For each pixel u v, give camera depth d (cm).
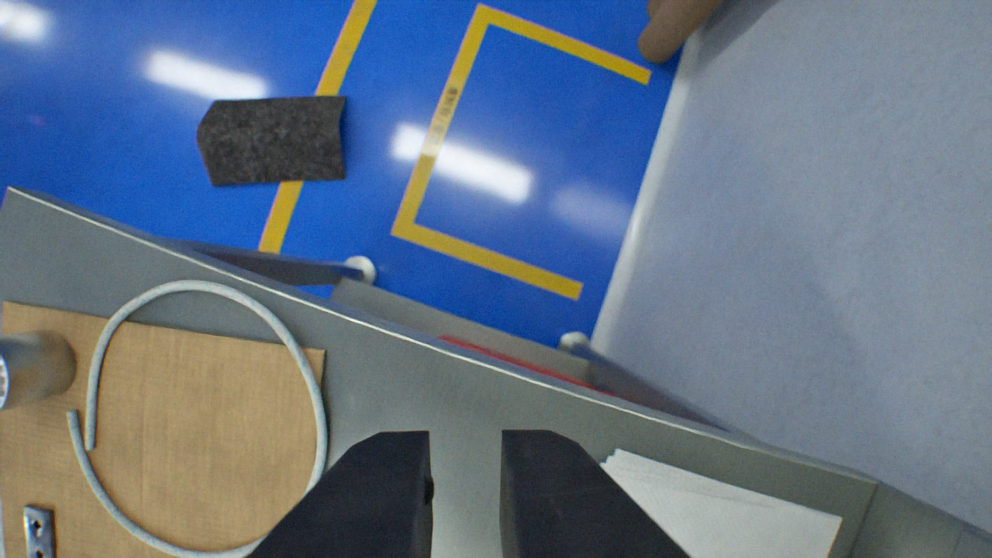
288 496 25.2
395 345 26.1
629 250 114.6
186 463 24.6
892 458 33.0
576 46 113.1
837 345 43.1
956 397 29.4
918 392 32.7
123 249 24.4
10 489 23.2
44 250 23.8
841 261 46.1
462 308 111.0
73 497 23.7
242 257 45.7
